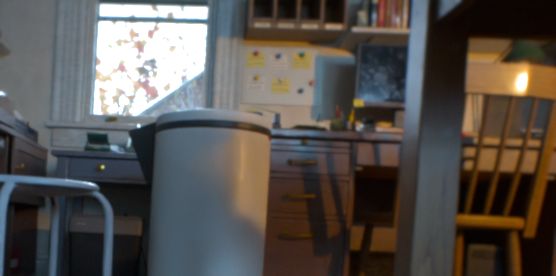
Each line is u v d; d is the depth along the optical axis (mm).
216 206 1402
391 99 2325
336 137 1853
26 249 2648
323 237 1892
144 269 2642
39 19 2678
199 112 1407
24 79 2690
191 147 1415
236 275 1422
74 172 2229
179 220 1431
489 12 761
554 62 2493
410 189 759
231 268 1415
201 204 1407
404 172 783
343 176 1882
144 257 2660
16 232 2651
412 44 782
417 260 743
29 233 2646
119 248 2254
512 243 1667
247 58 2594
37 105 2687
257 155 1441
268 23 2390
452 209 738
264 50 2588
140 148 1620
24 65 2689
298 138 1892
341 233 1885
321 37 2503
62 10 2649
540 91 1550
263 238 1506
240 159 1411
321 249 1893
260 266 1495
